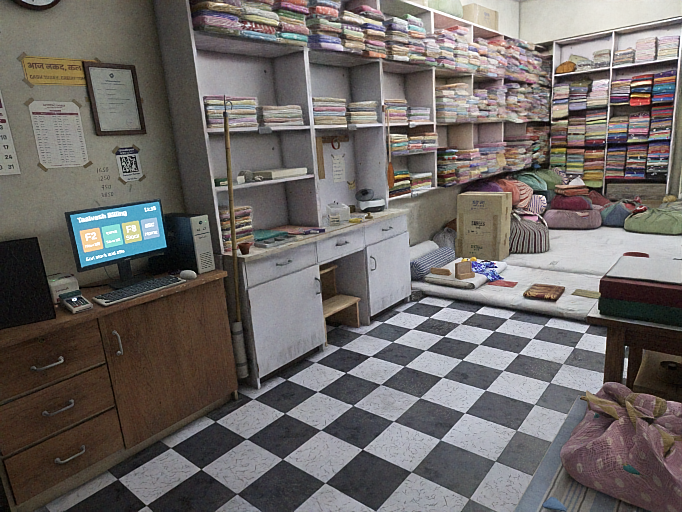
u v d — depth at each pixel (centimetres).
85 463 189.0
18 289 171.0
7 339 160.9
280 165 316.2
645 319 139.2
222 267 251.8
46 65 204.5
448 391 242.0
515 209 524.6
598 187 604.2
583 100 591.2
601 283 144.7
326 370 274.9
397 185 380.8
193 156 246.8
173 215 232.5
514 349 282.7
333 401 241.1
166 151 252.3
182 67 234.7
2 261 167.1
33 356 170.4
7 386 165.0
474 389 241.9
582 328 304.5
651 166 561.9
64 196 215.6
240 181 264.9
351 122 327.5
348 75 361.4
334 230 293.6
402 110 375.8
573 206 564.0
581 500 108.0
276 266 260.0
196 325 223.1
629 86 558.9
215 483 187.7
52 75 206.7
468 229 455.9
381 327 332.0
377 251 332.2
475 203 445.0
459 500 169.2
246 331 251.7
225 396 247.3
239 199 292.4
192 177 252.1
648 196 572.6
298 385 260.1
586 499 108.2
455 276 382.6
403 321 339.8
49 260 213.4
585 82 595.7
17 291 170.9
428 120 408.2
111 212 208.7
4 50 192.5
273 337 261.2
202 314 225.1
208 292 226.5
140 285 208.2
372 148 364.9
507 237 451.1
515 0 604.4
